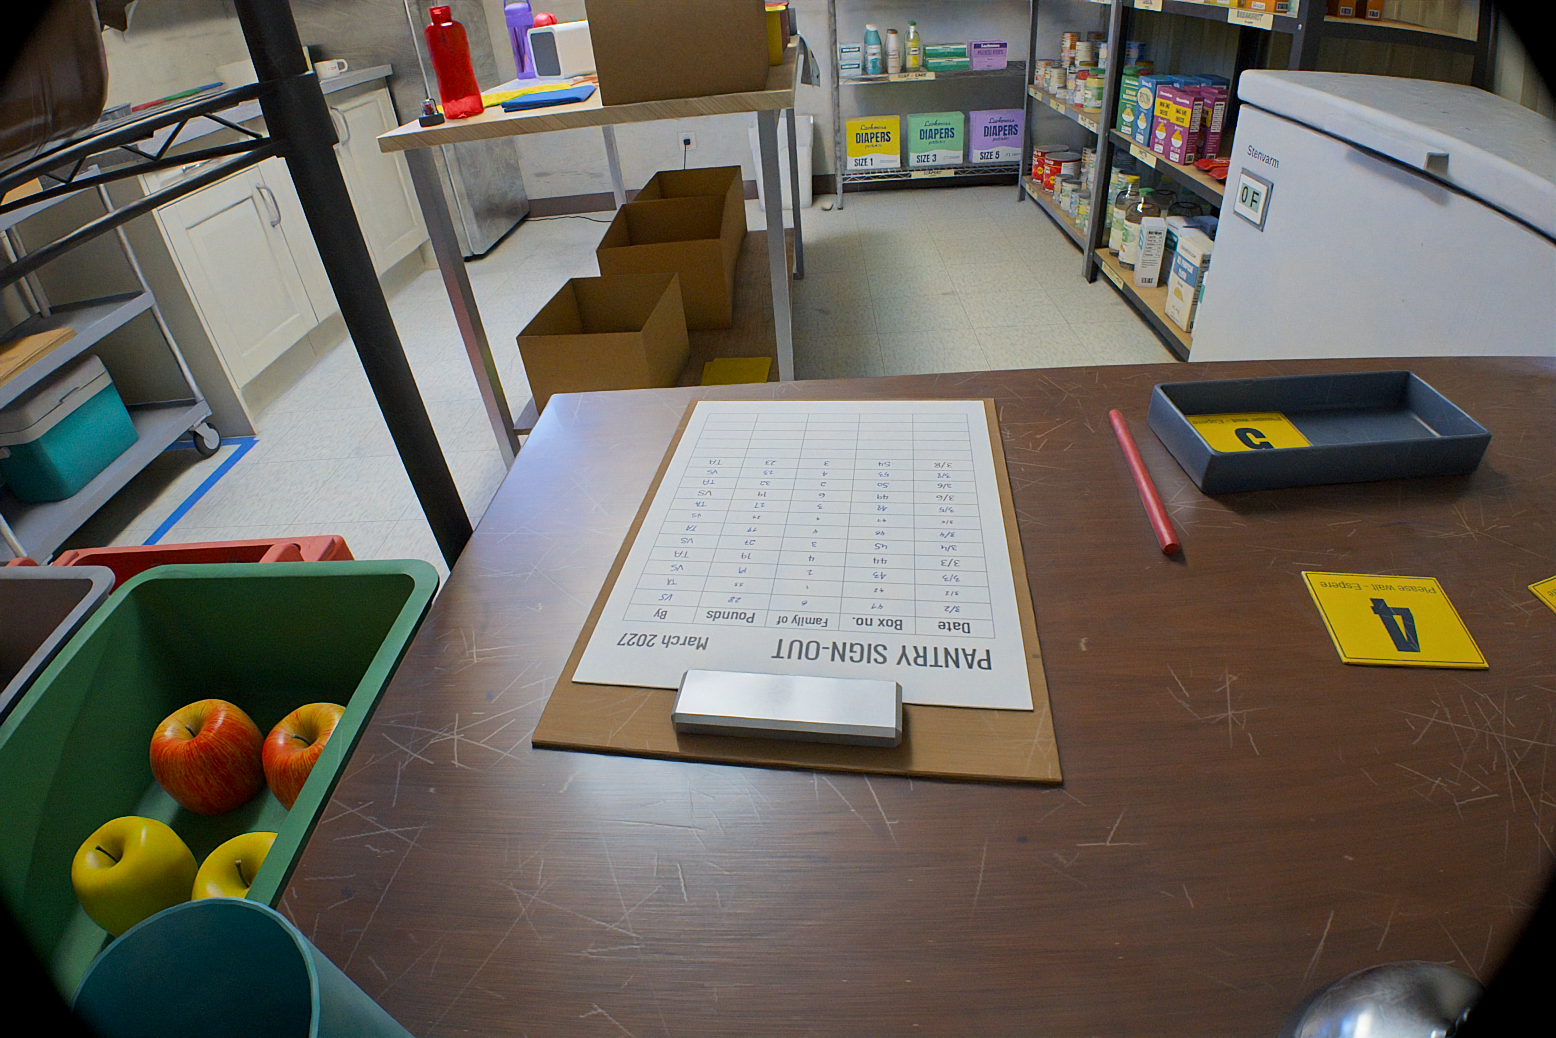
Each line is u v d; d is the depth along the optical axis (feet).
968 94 11.818
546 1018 0.793
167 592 1.752
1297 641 1.135
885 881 0.900
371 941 0.871
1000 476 1.544
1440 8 4.485
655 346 5.403
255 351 7.363
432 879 0.938
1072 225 9.308
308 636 1.813
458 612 1.357
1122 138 7.403
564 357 5.258
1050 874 0.885
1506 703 0.981
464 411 7.341
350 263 1.252
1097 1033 0.733
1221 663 1.118
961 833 0.942
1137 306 7.391
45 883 1.335
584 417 1.919
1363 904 0.795
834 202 12.372
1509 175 2.376
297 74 1.080
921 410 1.779
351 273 1.259
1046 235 10.236
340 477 6.525
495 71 11.691
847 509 1.488
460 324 5.001
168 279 6.371
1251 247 4.389
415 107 10.016
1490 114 3.242
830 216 11.724
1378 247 3.248
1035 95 10.281
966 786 0.996
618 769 1.062
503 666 1.241
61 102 0.752
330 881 0.939
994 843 0.926
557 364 5.297
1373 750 0.961
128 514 6.346
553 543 1.501
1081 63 8.600
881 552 1.374
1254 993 0.740
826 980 0.810
